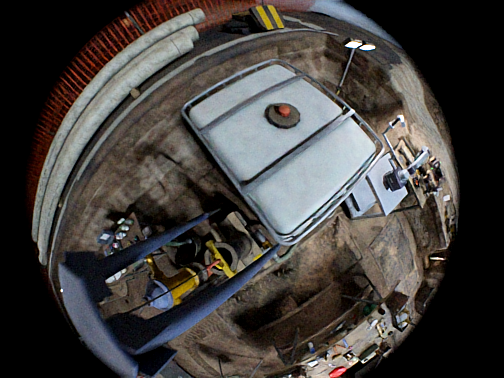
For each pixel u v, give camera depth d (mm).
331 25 1247
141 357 101
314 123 830
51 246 1335
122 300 2207
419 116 1031
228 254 1355
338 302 1690
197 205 2339
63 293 98
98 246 2133
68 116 905
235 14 1113
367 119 1800
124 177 1746
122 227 1516
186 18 930
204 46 1358
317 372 784
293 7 1559
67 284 97
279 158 819
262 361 1605
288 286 1894
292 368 882
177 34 1060
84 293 89
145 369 77
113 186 1715
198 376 1593
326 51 1592
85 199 1461
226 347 1772
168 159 2014
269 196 788
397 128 1300
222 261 898
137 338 106
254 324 1827
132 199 2073
